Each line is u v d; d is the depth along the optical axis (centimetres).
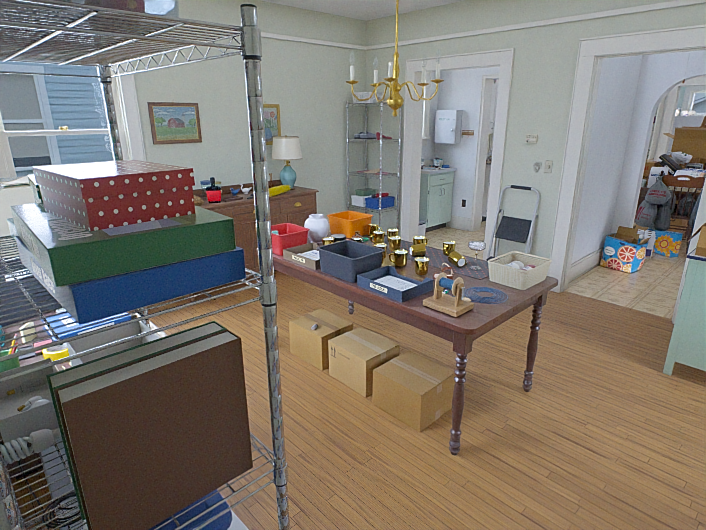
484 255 494.3
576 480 216.2
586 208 463.3
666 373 303.5
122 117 390.6
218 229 75.5
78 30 53.5
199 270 74.7
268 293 80.3
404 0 447.7
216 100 437.5
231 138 457.1
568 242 427.8
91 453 69.2
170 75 403.3
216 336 84.8
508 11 420.4
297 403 274.4
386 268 266.8
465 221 679.4
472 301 230.9
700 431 249.3
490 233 482.9
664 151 815.1
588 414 263.6
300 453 233.9
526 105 427.4
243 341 349.6
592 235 494.7
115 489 73.3
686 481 215.4
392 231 331.6
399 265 282.9
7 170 339.3
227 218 76.8
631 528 191.1
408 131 532.0
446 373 261.8
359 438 244.6
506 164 454.9
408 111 525.6
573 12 381.8
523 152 439.5
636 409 267.9
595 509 200.3
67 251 61.4
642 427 252.6
